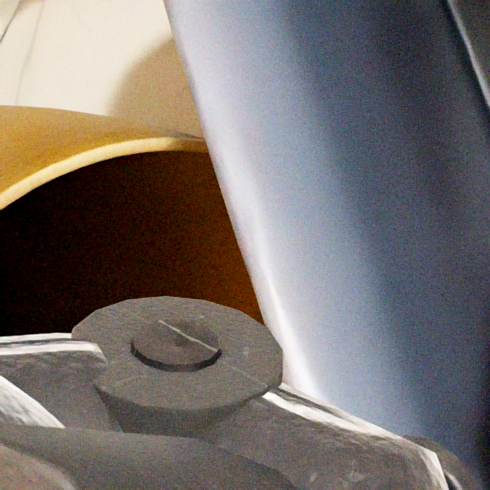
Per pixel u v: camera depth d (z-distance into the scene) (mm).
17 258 446
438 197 292
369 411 236
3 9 453
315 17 271
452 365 262
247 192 243
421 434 241
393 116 286
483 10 364
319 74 262
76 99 440
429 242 276
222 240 380
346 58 275
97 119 317
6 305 444
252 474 57
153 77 425
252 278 240
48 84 446
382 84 287
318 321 238
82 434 50
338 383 236
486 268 304
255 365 92
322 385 235
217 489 51
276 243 241
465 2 367
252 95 250
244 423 87
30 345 90
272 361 92
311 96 257
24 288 443
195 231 388
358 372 238
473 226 308
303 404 89
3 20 452
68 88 442
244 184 244
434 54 334
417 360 250
